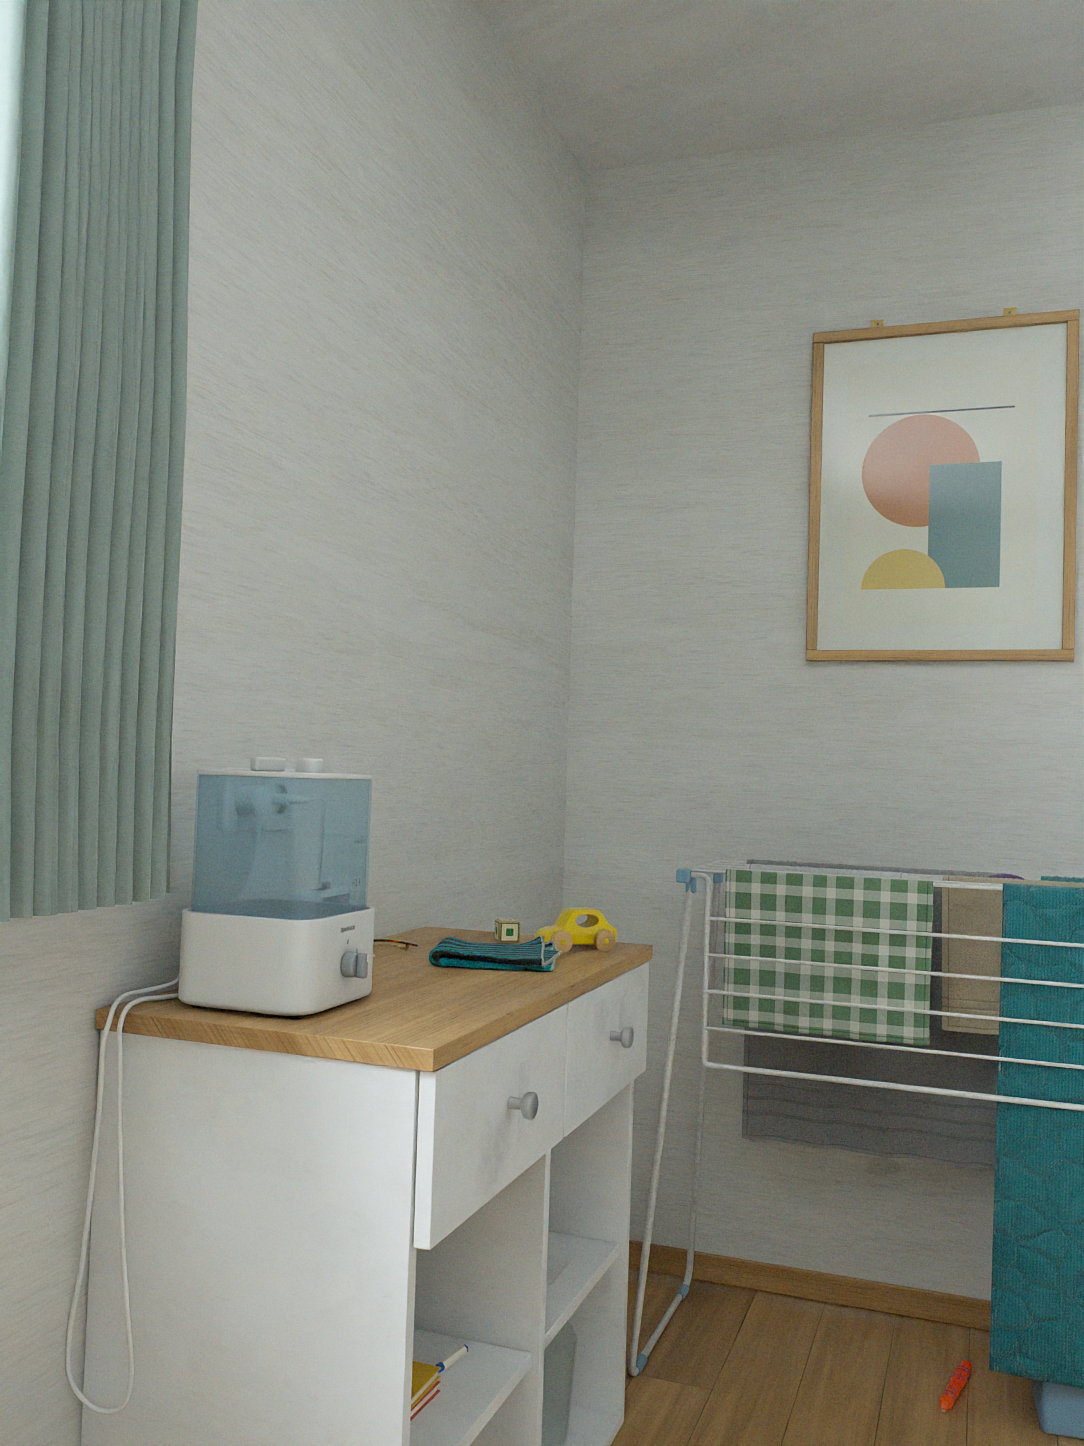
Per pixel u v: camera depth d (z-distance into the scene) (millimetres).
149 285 1150
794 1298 2513
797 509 2607
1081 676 2401
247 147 1540
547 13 2223
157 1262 1266
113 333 1100
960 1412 2078
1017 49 2285
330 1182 1202
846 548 2559
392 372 1922
